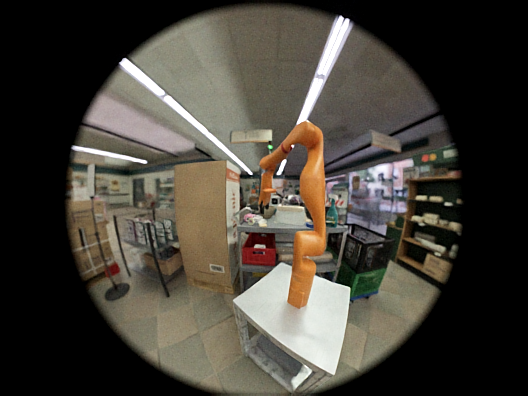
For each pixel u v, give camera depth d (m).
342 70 1.010
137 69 0.595
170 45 0.590
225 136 3.592
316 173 0.334
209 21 0.454
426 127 1.288
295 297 0.348
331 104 1.821
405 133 1.885
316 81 1.118
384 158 3.381
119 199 5.006
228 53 0.907
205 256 0.963
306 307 0.340
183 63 0.906
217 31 0.588
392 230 1.329
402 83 0.764
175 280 1.028
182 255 0.985
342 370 0.261
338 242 1.038
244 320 0.383
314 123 2.646
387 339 0.329
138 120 1.808
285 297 0.400
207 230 0.936
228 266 0.955
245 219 0.963
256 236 1.237
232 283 0.994
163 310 0.622
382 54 0.542
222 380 0.253
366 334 0.437
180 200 0.930
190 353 0.367
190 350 0.387
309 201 0.346
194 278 1.000
